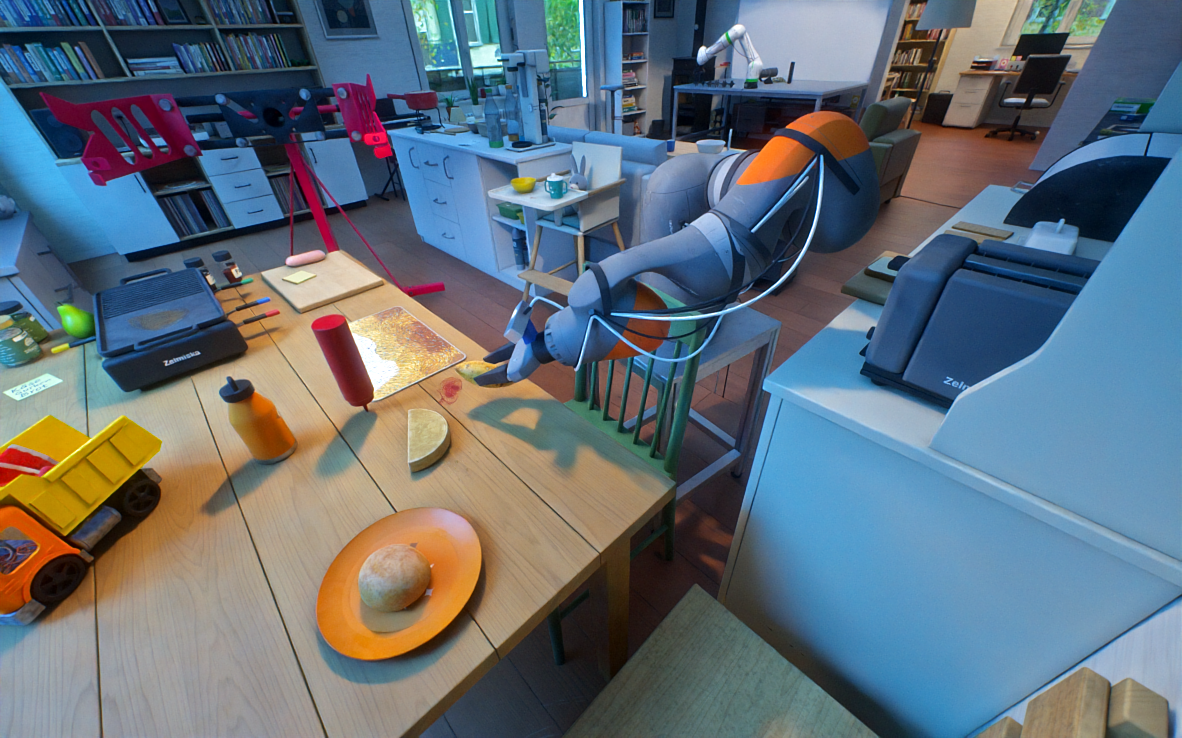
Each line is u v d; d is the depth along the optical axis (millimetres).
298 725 480
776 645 1006
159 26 3315
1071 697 413
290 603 586
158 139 3449
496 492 719
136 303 1100
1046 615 551
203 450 819
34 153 3331
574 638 1238
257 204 4009
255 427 736
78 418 904
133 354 928
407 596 559
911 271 561
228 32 3743
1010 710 644
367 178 4937
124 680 520
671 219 1039
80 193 3273
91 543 630
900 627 726
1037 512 500
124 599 598
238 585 608
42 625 574
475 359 1025
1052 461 478
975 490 547
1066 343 428
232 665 529
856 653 828
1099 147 1155
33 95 3210
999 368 537
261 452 765
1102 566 486
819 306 2673
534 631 1256
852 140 638
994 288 508
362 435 836
